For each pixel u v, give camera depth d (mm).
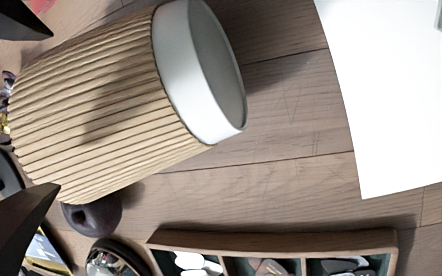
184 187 233
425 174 164
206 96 115
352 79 159
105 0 188
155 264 254
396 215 183
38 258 434
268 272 227
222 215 233
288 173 199
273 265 222
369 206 188
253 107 187
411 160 164
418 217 177
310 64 164
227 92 144
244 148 202
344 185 188
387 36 141
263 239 218
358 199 189
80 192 149
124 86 115
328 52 158
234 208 226
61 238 356
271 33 164
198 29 128
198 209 239
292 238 211
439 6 116
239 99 164
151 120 120
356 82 159
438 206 168
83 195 154
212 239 233
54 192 109
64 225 334
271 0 156
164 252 267
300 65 167
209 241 231
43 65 130
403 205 178
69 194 149
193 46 110
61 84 121
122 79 115
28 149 128
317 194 198
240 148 203
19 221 82
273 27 162
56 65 125
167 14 117
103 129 121
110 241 296
